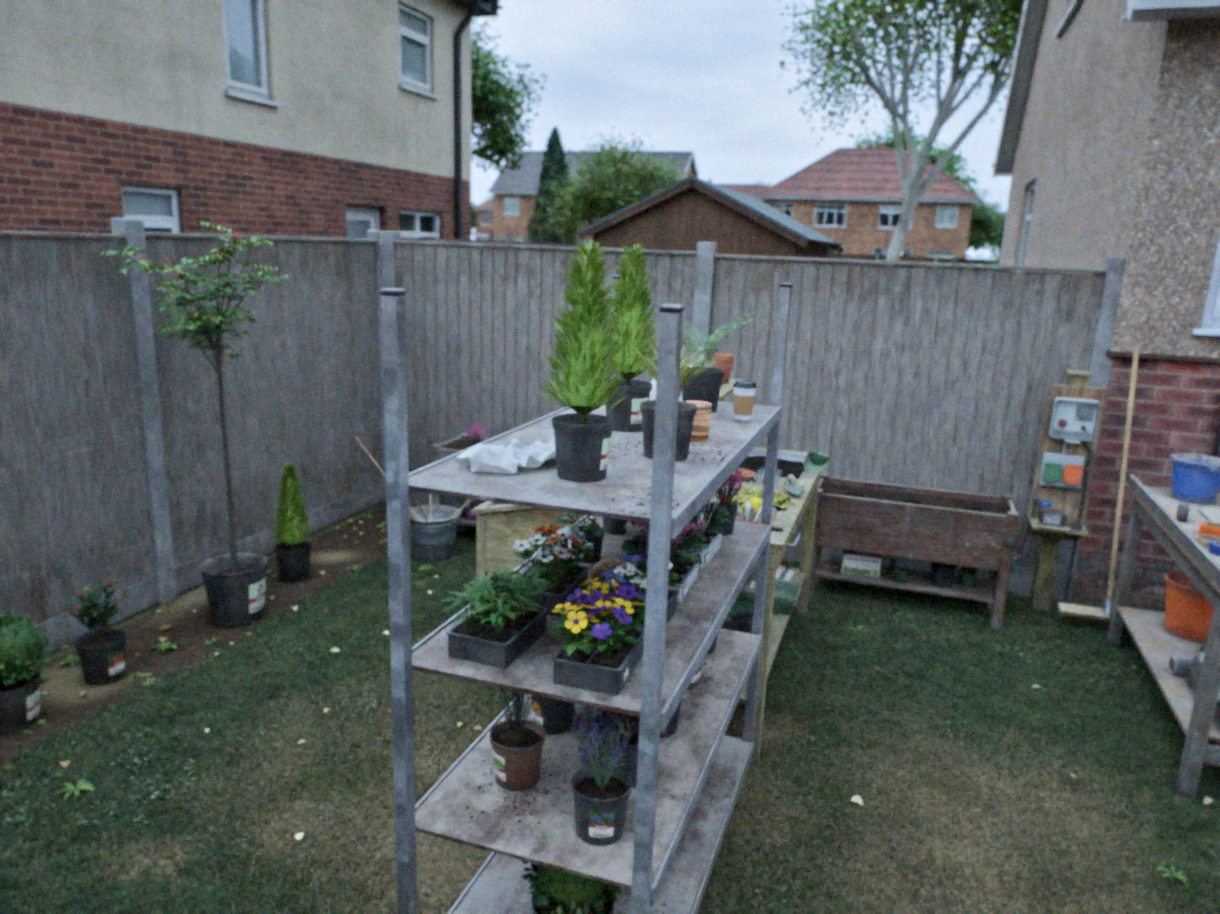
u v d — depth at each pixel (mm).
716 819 2599
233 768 3085
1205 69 4190
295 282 5134
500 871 2351
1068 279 4608
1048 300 4659
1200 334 4432
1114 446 4687
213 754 3171
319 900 2495
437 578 4898
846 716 3592
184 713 3434
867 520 4609
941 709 3677
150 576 4367
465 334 5807
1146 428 4625
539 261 5527
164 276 4244
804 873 2685
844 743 3399
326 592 4633
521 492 1692
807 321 5082
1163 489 4190
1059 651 4267
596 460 1770
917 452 5043
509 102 25131
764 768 3214
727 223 8208
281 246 4991
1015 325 4734
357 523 5811
